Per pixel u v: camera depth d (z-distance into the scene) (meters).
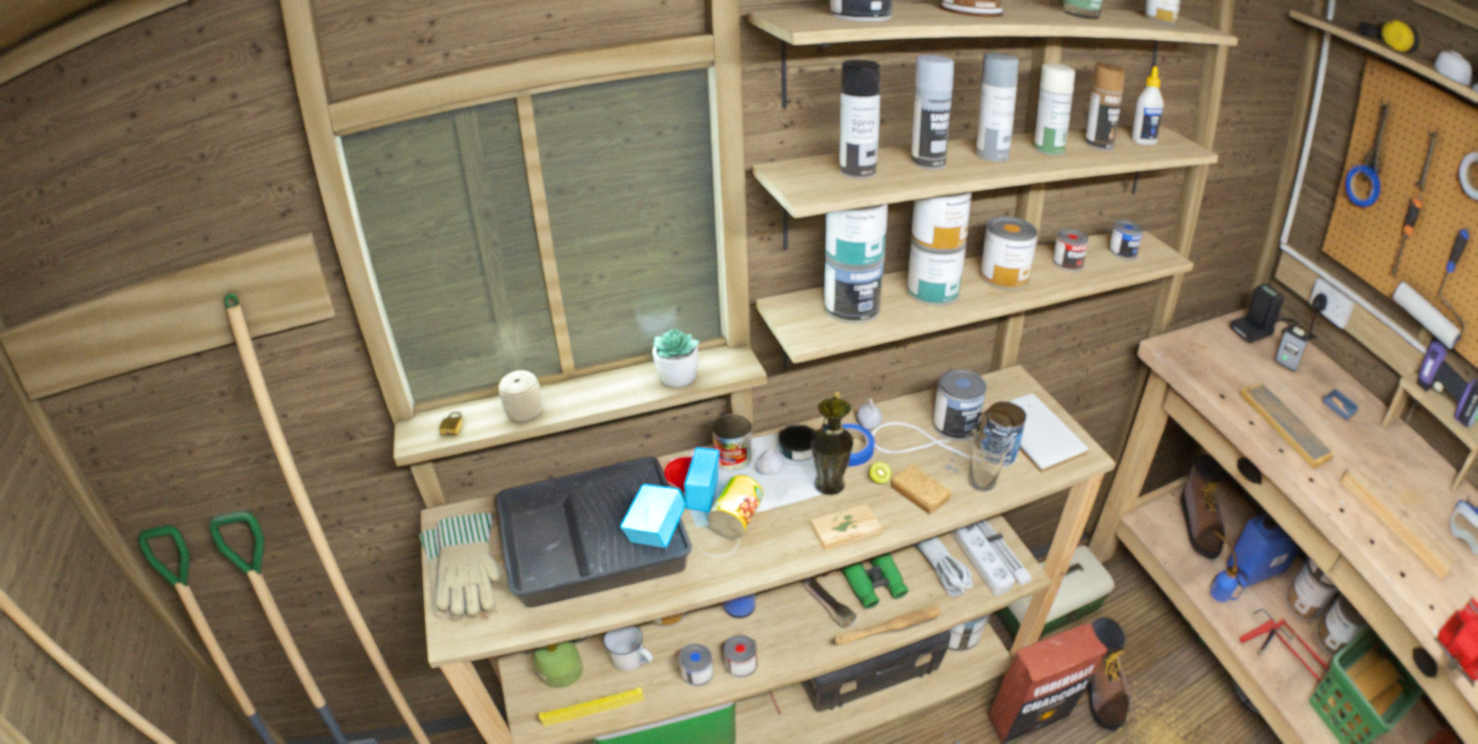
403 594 1.714
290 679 1.759
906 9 1.225
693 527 1.498
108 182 0.992
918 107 1.286
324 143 1.088
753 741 1.899
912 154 1.350
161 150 1.011
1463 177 1.226
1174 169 1.774
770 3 1.252
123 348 1.096
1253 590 1.961
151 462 1.295
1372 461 1.507
